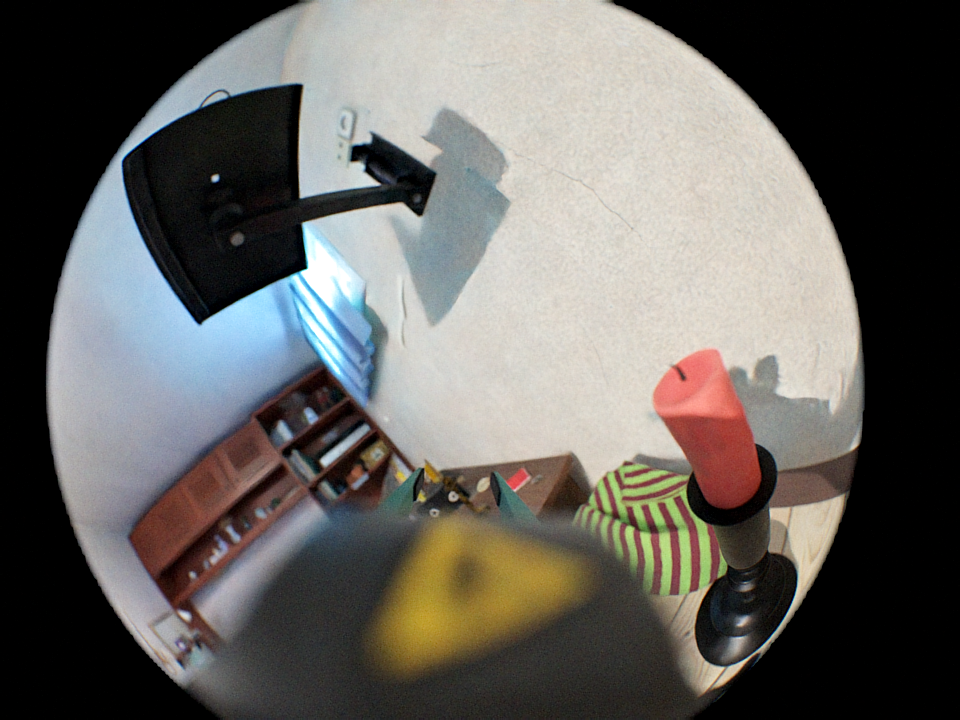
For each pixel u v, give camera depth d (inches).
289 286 46.66
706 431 2.28
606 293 11.41
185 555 48.03
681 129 4.23
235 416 67.34
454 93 8.74
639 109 4.81
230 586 52.75
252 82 9.70
